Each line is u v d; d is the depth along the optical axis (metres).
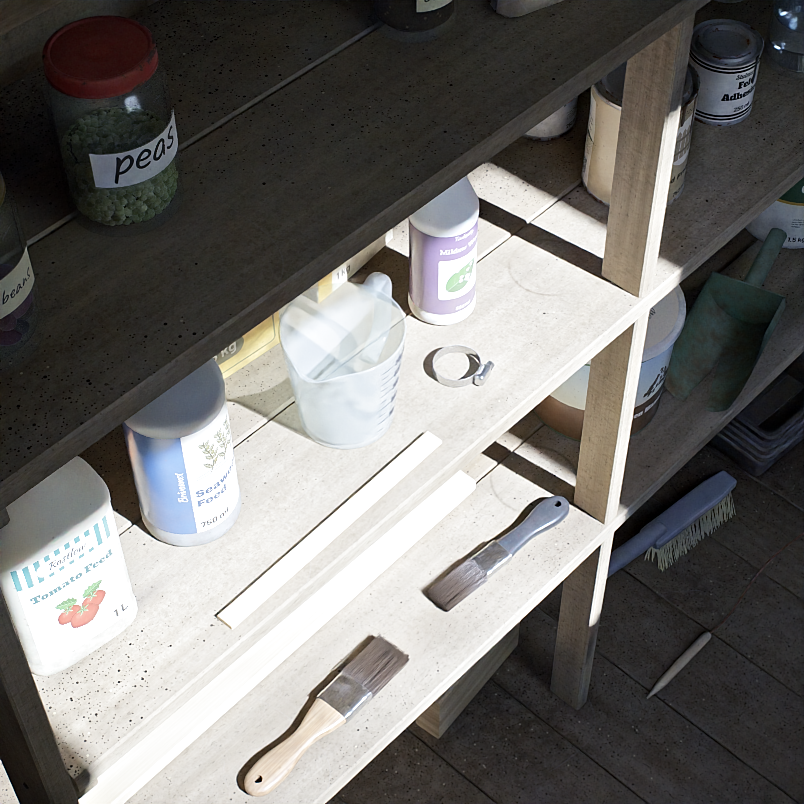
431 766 1.885
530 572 1.602
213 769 1.456
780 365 1.791
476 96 1.065
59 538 1.035
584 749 1.899
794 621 2.018
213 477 1.158
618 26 1.118
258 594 1.174
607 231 1.363
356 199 0.996
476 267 1.412
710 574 2.068
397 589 1.589
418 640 1.549
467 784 1.869
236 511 1.215
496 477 1.684
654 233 1.331
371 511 1.231
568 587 1.772
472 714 1.932
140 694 1.123
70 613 1.095
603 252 1.424
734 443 2.146
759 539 2.106
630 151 1.283
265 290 0.942
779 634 2.005
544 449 1.709
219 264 0.957
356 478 1.253
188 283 0.947
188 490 1.153
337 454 1.269
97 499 1.045
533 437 1.721
